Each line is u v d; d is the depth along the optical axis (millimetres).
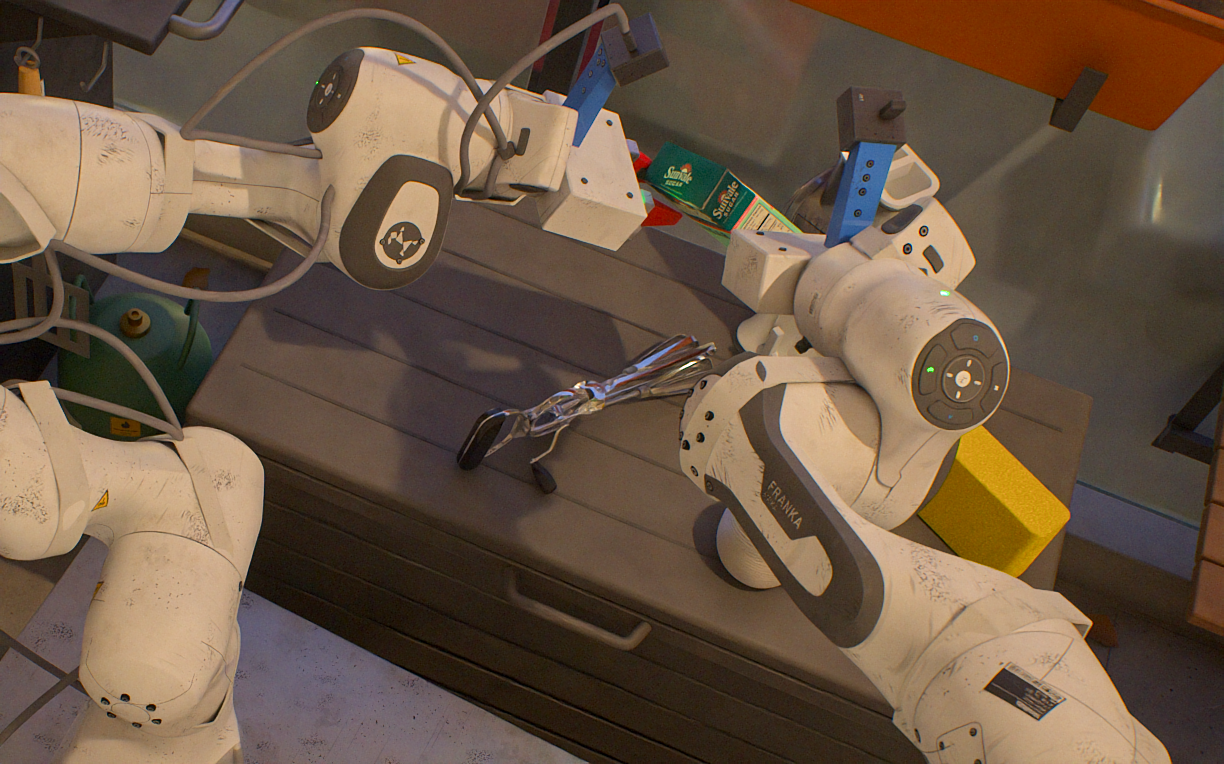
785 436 1098
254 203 1392
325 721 1652
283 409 1679
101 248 1248
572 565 1618
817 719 1669
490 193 1330
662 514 1660
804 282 1223
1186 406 2044
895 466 1129
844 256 1204
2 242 1228
